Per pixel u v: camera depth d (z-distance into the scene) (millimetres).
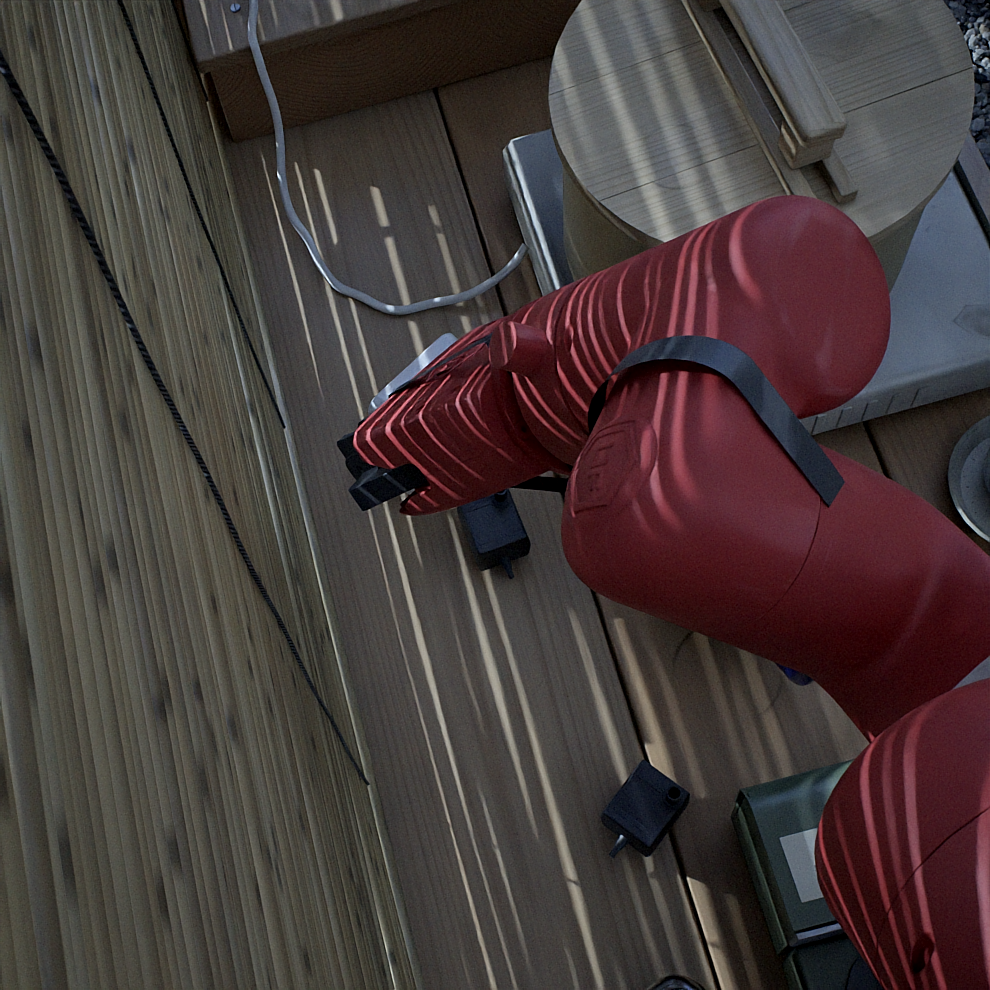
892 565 476
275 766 489
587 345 531
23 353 266
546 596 963
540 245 999
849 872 354
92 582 272
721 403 451
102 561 291
